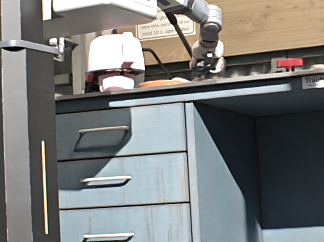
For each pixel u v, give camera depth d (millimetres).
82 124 2923
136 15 2357
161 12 3593
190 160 2814
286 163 3374
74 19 2356
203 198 2837
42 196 2160
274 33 3441
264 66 3544
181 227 2781
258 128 3422
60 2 2269
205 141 2907
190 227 2784
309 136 3359
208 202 2875
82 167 2906
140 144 2854
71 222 2896
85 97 2910
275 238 3353
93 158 2979
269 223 3367
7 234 2089
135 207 2834
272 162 3391
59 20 2356
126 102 2892
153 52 3400
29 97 2161
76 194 2902
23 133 2137
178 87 2812
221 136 3056
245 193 3235
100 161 2889
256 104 3040
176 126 2824
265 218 3374
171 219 2794
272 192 3377
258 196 3376
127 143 2868
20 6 2209
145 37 3601
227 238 3007
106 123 2898
